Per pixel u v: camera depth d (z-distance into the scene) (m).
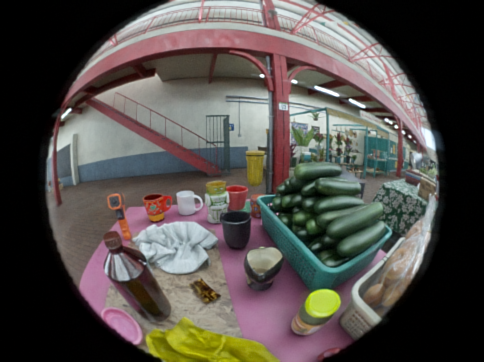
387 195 1.337
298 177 0.418
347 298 0.233
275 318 0.231
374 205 0.294
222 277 0.360
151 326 0.168
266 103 6.247
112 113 3.775
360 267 0.289
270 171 3.544
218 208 0.623
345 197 0.364
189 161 4.969
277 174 3.415
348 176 1.979
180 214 0.714
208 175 5.212
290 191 0.551
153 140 4.496
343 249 0.241
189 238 0.458
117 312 0.148
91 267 0.257
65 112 2.168
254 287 0.317
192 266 0.383
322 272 0.236
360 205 0.352
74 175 4.313
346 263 0.233
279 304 0.269
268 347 0.154
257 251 0.368
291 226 0.494
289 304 0.264
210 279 0.350
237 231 0.448
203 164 5.103
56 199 1.911
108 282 0.242
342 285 0.281
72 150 3.961
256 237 0.547
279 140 3.233
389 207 1.290
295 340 0.161
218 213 0.630
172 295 0.279
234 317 0.238
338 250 0.251
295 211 0.471
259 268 0.361
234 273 0.378
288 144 3.302
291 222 0.489
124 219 0.464
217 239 0.493
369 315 0.091
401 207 1.093
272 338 0.178
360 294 0.188
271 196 0.628
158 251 0.375
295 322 0.180
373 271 0.184
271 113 3.209
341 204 0.350
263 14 2.323
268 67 2.905
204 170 5.160
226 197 0.640
